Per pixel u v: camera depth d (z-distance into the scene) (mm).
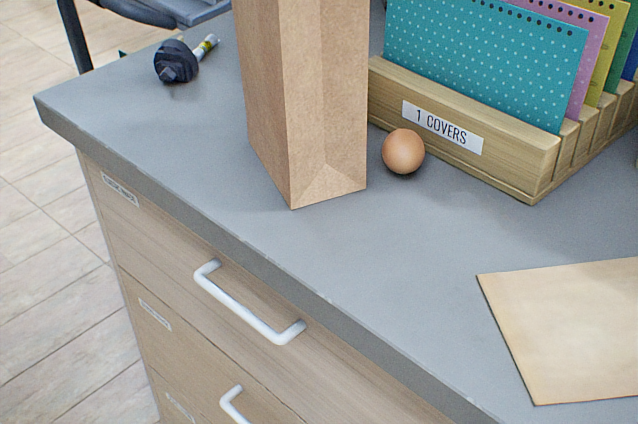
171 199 712
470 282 600
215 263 750
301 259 626
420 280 603
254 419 935
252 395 895
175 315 949
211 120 794
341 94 617
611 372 529
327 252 632
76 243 1980
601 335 553
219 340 879
